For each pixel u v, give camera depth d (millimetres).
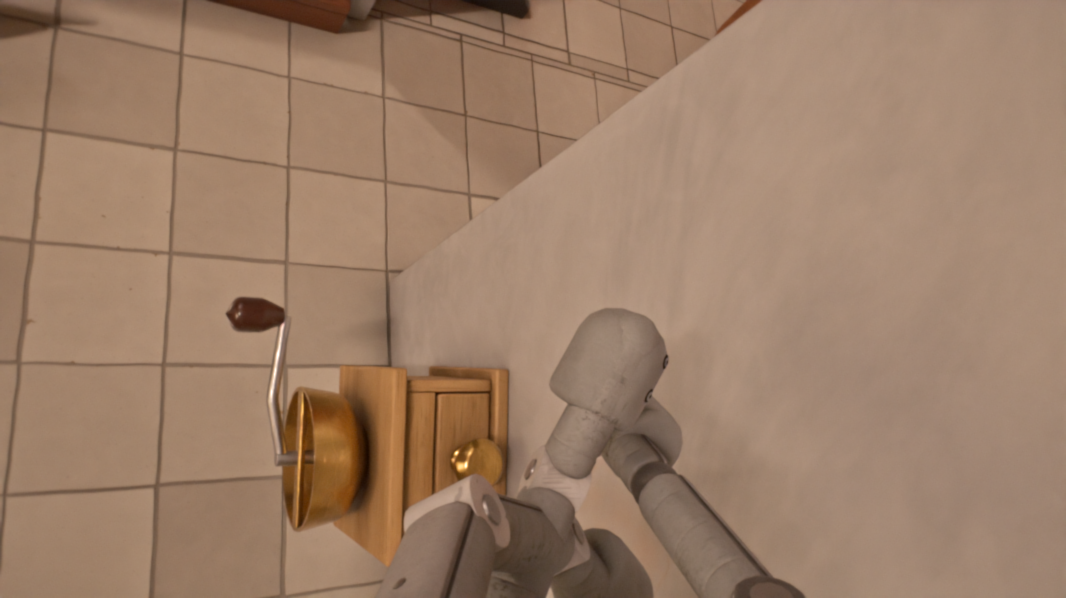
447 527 111
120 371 573
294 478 470
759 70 311
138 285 596
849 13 273
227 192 654
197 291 619
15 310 546
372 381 476
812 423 276
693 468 330
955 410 229
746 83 317
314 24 737
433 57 815
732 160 321
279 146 691
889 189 254
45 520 524
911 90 249
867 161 263
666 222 357
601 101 943
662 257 358
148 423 575
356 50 763
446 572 100
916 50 249
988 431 220
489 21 873
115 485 552
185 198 633
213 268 631
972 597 221
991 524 218
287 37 724
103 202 597
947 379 232
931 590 232
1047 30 213
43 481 529
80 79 611
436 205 769
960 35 236
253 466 608
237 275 640
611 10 998
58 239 573
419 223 752
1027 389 212
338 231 702
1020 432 213
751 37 316
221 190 651
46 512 525
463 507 118
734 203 318
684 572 149
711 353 325
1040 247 211
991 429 220
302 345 656
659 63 1025
